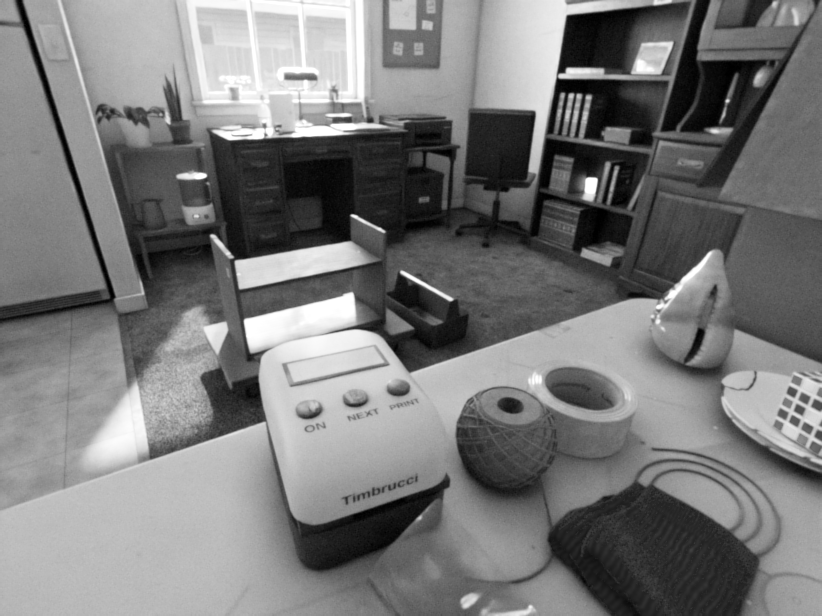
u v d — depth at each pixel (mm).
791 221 663
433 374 576
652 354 628
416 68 3470
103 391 1728
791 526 389
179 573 342
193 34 2738
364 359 396
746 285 732
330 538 328
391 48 3297
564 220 2977
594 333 677
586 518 371
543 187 3080
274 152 2619
